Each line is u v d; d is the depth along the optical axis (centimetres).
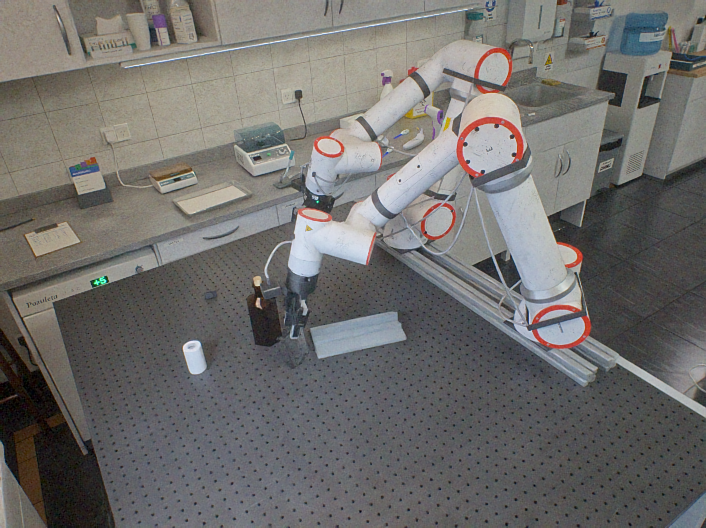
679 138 397.1
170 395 129.4
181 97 236.8
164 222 203.2
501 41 324.8
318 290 163.1
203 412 124.1
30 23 170.5
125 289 169.9
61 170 223.1
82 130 221.0
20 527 115.6
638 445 109.6
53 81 208.1
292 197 219.6
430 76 149.3
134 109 228.4
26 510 125.2
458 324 145.5
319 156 135.7
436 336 141.9
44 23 172.5
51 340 192.7
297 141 271.7
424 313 150.5
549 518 97.5
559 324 111.5
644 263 319.6
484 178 97.2
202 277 173.2
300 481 107.1
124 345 146.4
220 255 184.3
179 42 204.3
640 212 372.9
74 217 211.6
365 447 113.2
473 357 134.3
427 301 155.1
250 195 216.7
